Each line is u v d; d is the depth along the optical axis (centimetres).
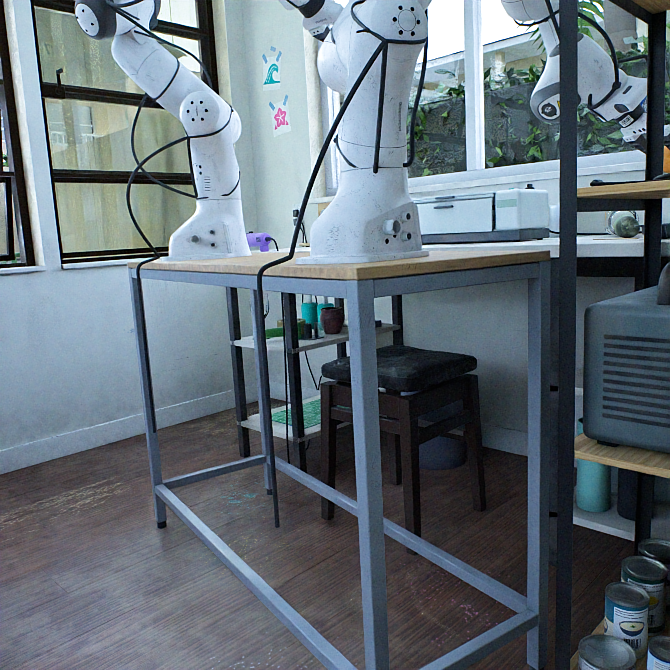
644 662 100.4
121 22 138.0
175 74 144.1
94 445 246.1
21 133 224.9
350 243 90.1
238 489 198.0
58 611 135.7
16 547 166.2
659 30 106.2
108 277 246.1
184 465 221.8
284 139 274.9
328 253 91.9
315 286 84.7
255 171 292.3
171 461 226.6
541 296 95.9
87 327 241.6
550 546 143.0
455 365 158.6
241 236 151.9
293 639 122.4
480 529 163.1
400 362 156.7
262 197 291.6
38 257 231.4
